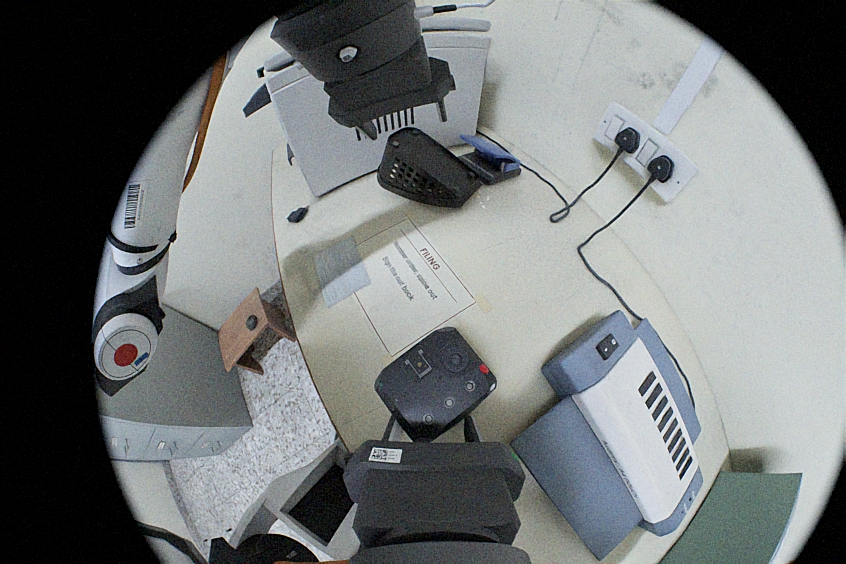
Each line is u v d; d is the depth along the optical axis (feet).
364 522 0.244
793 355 0.392
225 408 2.128
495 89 1.129
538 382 0.948
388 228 1.071
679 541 0.728
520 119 1.236
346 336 0.899
